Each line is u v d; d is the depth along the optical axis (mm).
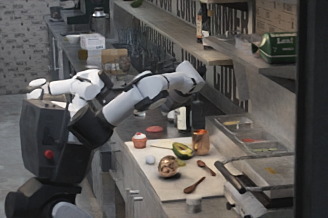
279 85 3531
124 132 4403
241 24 4407
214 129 4084
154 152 3987
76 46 7243
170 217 3174
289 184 2946
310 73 1480
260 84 4026
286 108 3710
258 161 3245
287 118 3732
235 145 3741
